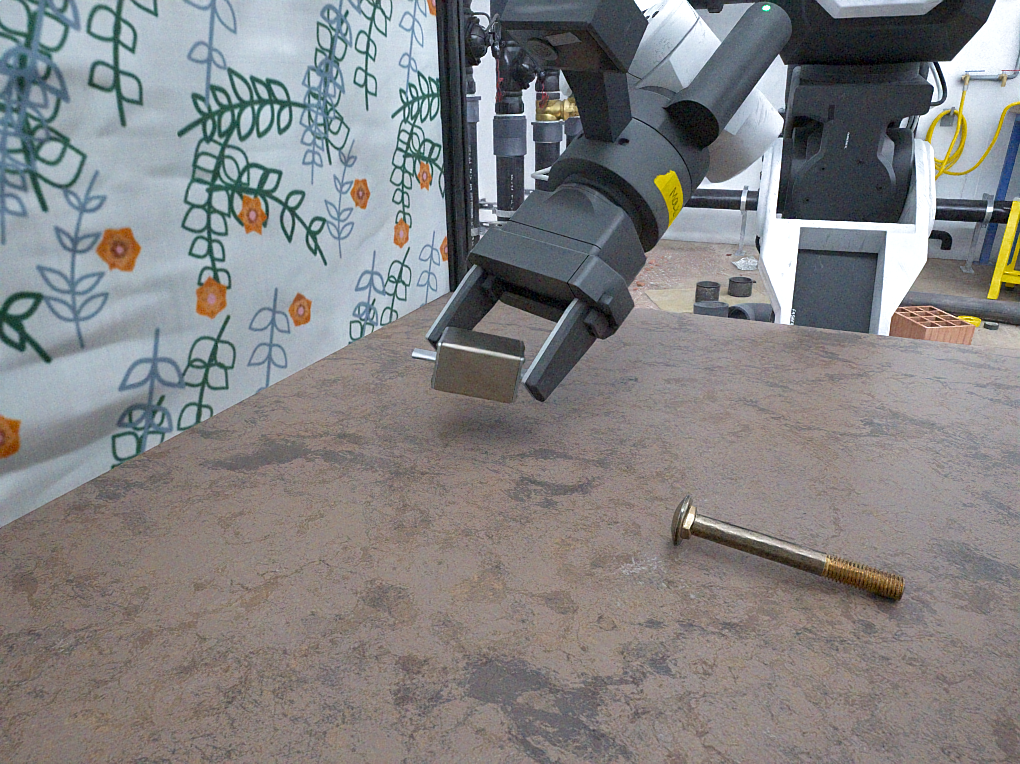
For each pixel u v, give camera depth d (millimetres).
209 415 476
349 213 581
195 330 454
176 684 263
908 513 360
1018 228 3294
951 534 343
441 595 307
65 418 383
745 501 372
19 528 359
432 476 401
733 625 288
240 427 462
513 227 457
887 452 419
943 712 247
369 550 338
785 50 721
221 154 452
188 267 442
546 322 656
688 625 288
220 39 437
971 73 3616
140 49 390
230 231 468
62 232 366
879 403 482
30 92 341
